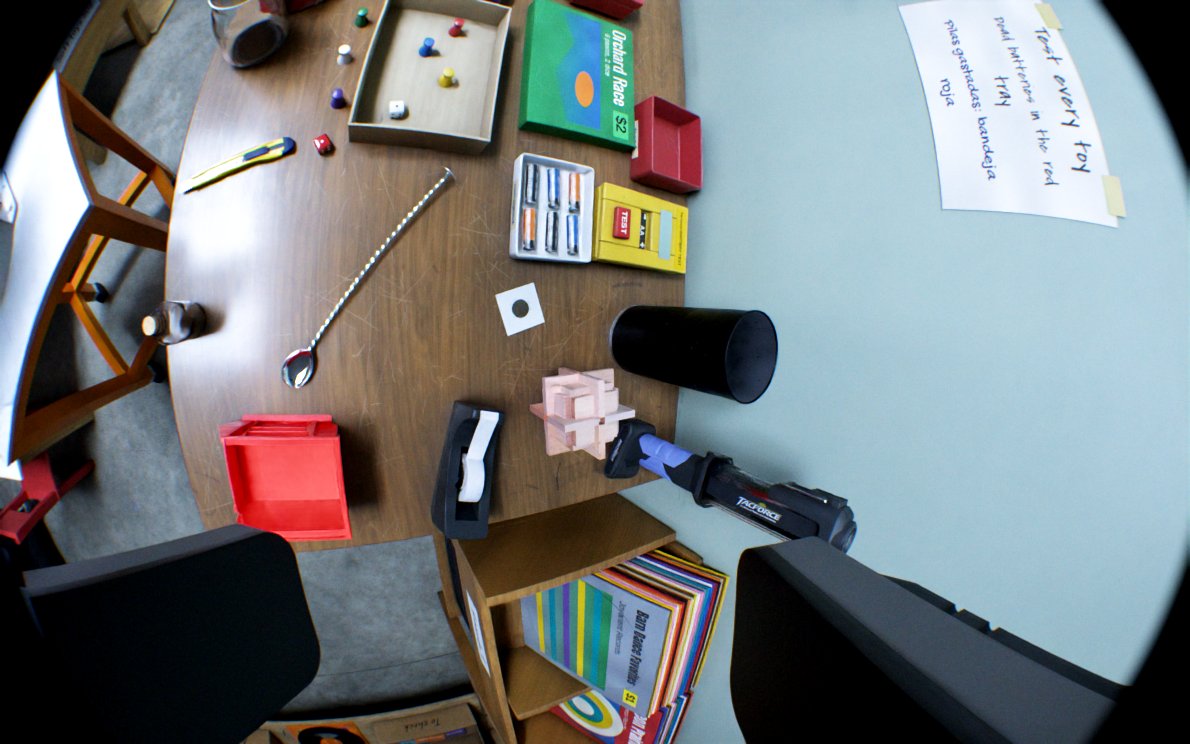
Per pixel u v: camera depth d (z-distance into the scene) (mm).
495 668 521
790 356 443
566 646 602
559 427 405
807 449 425
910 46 227
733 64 446
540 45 365
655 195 529
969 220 237
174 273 218
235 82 204
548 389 425
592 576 536
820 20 309
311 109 269
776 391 464
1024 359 203
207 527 257
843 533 268
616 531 630
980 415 245
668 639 475
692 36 498
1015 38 105
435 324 393
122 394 407
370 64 287
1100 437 120
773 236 448
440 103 344
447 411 415
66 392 336
